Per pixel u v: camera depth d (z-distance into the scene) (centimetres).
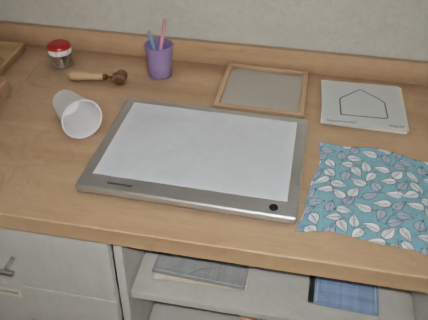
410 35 127.5
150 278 116.6
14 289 115.8
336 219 95.3
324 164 107.5
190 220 94.7
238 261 91.4
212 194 97.1
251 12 131.4
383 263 87.4
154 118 116.1
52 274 109.6
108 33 140.5
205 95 127.9
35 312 120.2
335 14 127.8
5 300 119.4
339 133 116.2
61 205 97.4
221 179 100.3
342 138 114.7
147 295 113.3
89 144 112.0
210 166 103.3
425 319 102.5
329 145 112.3
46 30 143.3
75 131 114.7
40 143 112.1
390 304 112.0
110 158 104.9
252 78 134.1
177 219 94.9
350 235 92.2
